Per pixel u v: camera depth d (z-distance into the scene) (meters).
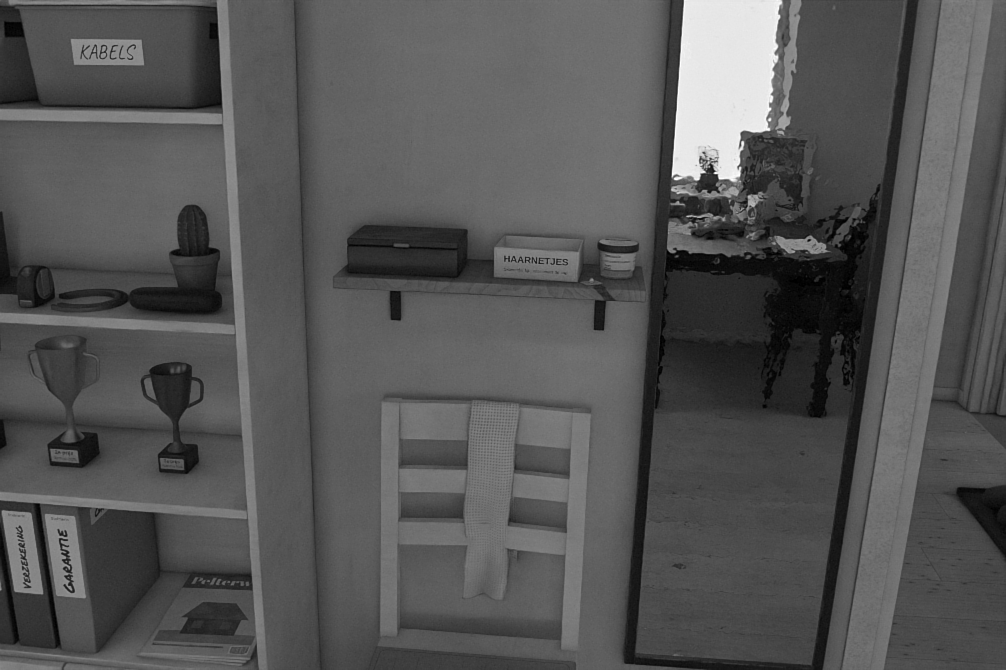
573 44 1.715
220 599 1.983
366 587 2.093
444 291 1.677
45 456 1.865
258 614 1.732
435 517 2.024
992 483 3.758
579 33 1.708
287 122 1.727
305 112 1.798
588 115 1.749
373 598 2.099
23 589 1.792
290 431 1.842
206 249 1.740
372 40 1.747
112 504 1.698
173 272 1.899
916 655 2.672
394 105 1.778
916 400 1.846
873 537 1.933
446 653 1.888
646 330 1.858
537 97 1.749
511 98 1.754
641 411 1.909
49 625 1.810
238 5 1.458
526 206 1.810
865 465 1.896
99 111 1.489
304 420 1.933
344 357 1.937
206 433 1.994
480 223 1.828
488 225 1.828
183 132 1.813
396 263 1.702
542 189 1.798
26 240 1.911
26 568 1.777
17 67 1.638
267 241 1.654
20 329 1.971
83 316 1.598
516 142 1.777
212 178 1.835
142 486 1.753
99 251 1.902
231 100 1.459
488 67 1.741
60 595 1.787
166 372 1.808
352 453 1.999
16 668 1.802
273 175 1.666
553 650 1.924
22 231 1.906
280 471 1.791
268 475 1.722
